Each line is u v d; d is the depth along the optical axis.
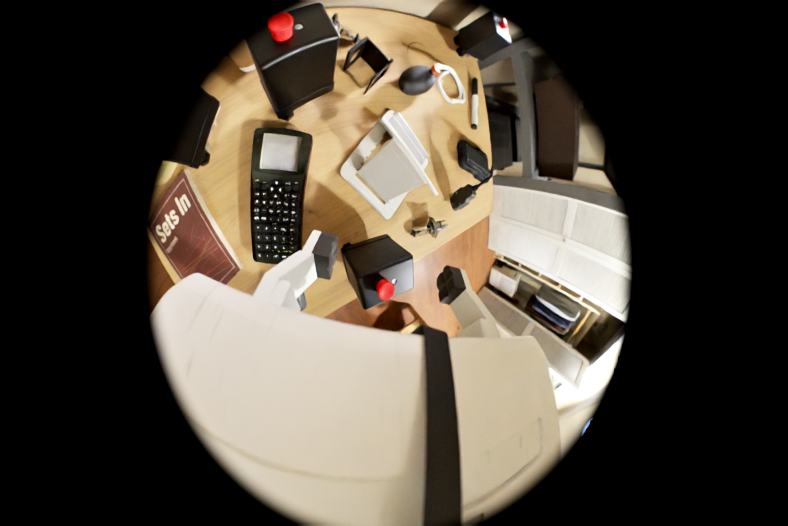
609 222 0.477
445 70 0.206
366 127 0.210
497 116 0.531
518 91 0.245
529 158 0.331
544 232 1.132
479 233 1.807
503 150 0.611
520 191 1.247
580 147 0.502
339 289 0.295
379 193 0.256
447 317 2.146
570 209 0.795
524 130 0.300
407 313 1.674
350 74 0.162
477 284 2.259
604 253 0.566
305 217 0.222
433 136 0.264
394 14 0.125
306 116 0.165
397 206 0.283
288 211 0.187
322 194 0.222
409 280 0.197
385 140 0.231
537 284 1.911
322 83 0.117
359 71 0.165
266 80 0.067
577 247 0.822
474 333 0.070
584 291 0.815
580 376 0.750
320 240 0.072
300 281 0.066
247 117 0.124
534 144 0.316
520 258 1.543
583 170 0.553
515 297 2.255
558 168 0.282
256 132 0.129
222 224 0.157
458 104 0.256
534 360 0.051
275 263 0.203
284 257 0.205
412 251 0.343
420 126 0.246
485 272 2.266
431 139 0.265
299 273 0.063
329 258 0.070
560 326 1.262
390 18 0.128
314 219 0.230
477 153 0.296
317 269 0.074
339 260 0.274
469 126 0.290
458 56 0.203
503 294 2.536
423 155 0.265
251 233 0.172
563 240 0.934
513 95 0.559
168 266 0.111
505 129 0.568
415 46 0.170
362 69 0.165
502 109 0.512
